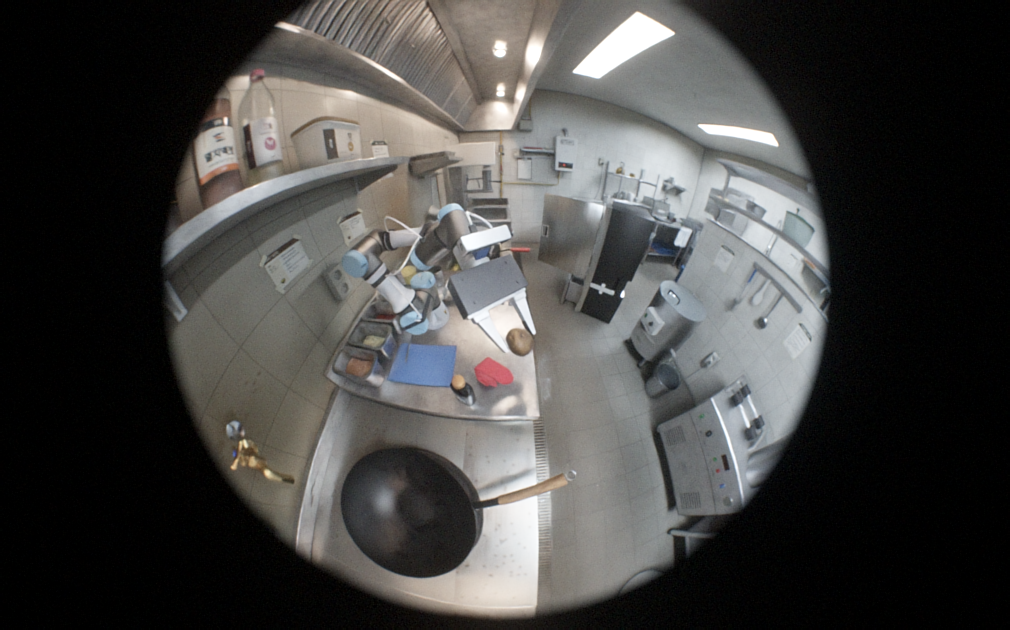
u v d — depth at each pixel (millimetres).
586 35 487
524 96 840
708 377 748
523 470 329
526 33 490
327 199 448
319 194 407
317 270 441
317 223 423
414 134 994
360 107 454
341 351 456
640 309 1813
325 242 470
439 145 1512
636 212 1160
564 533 377
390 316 667
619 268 1360
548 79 1375
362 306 687
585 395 1138
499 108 1847
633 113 1667
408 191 1061
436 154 1017
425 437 400
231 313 135
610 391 1126
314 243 421
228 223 86
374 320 577
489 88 1435
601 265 1458
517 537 171
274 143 138
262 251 231
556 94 1719
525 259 2776
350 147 338
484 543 158
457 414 425
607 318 1666
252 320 196
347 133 306
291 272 334
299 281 366
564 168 2289
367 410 437
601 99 1628
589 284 1624
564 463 765
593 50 634
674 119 1276
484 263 336
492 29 463
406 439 386
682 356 1100
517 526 198
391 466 295
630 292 2076
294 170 282
